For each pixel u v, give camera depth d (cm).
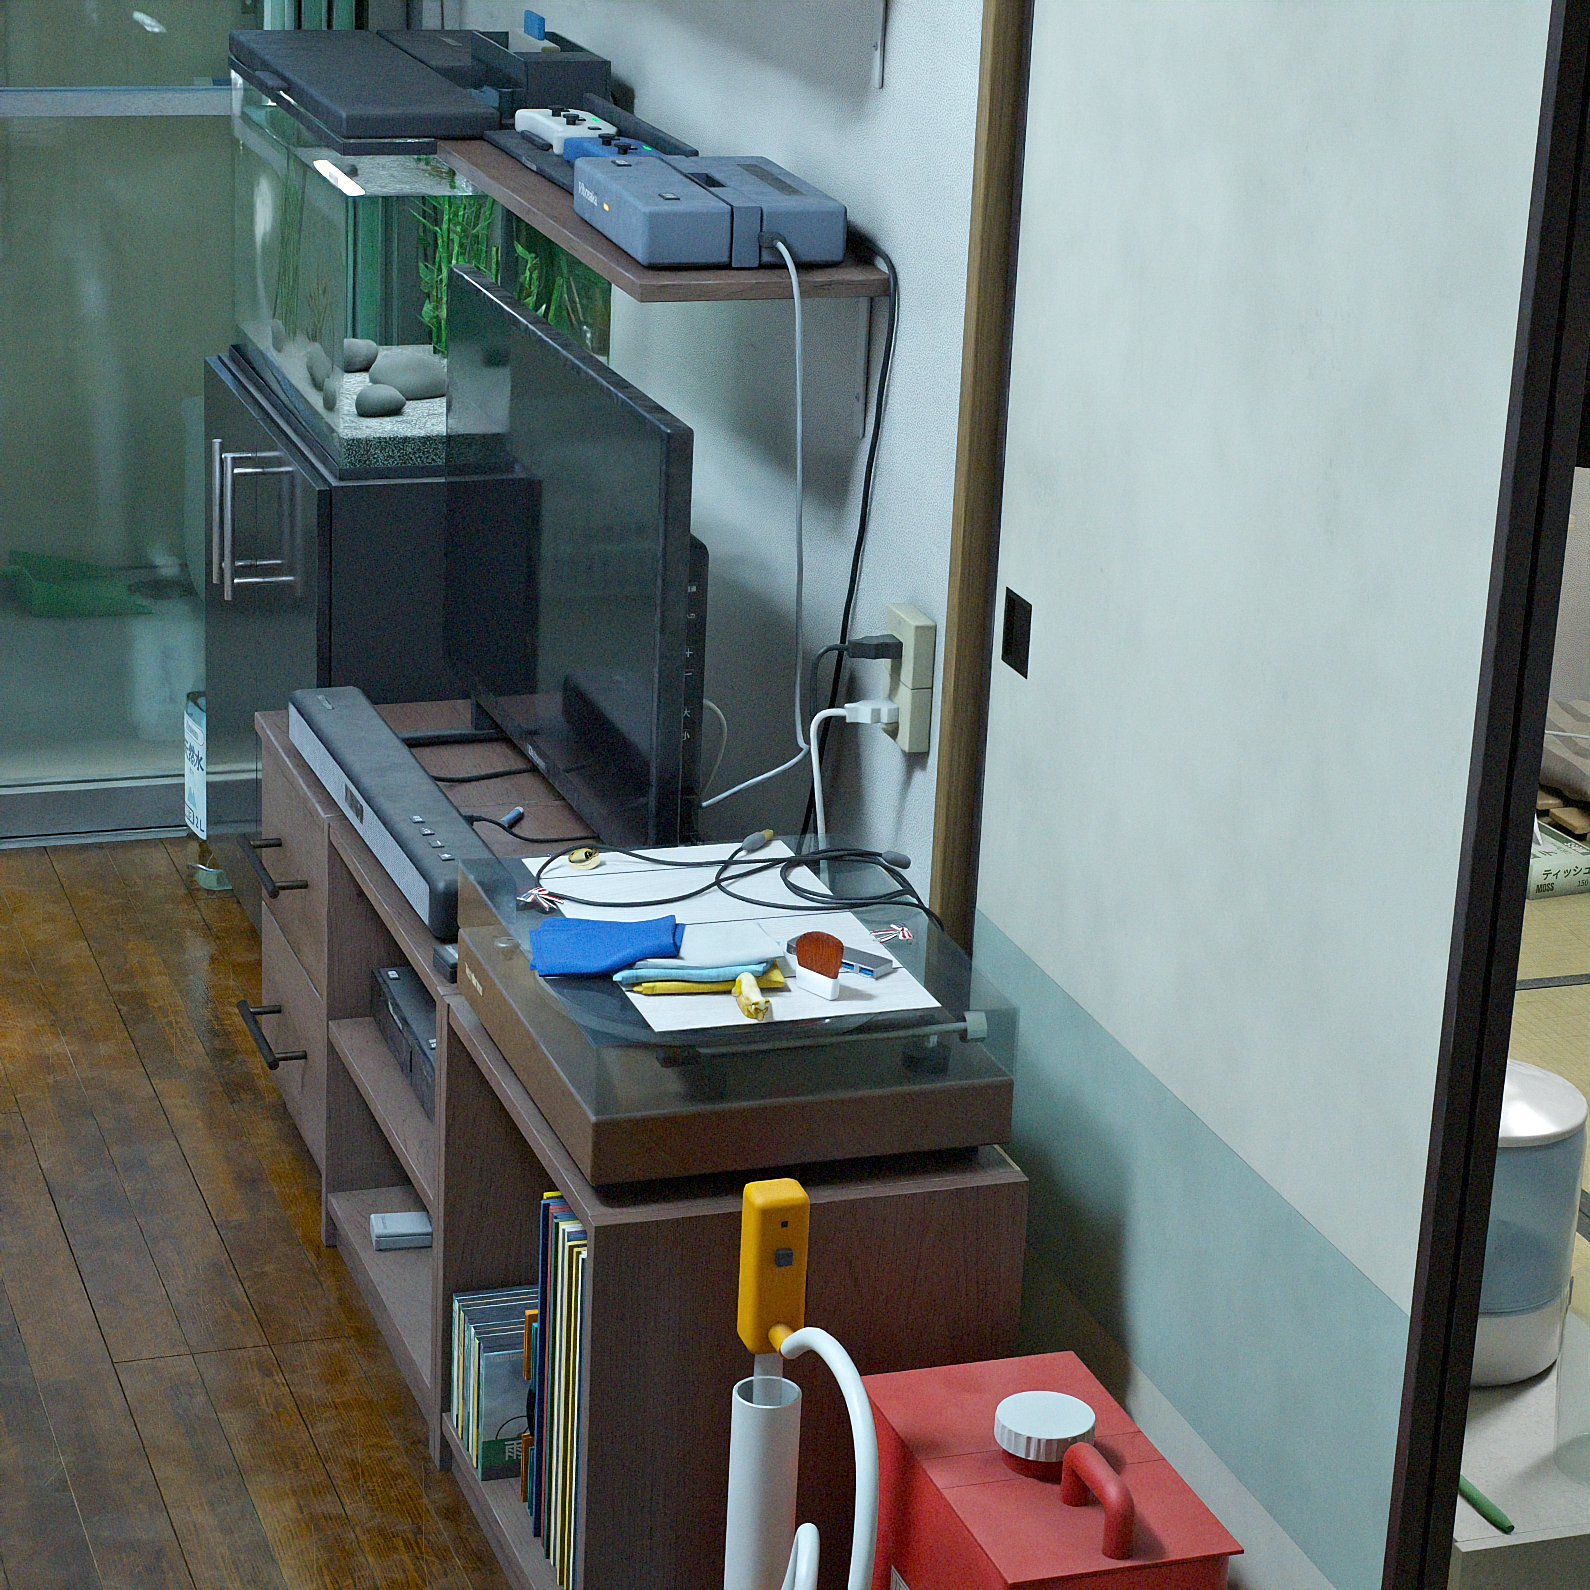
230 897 484.3
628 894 321.8
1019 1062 331.3
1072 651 314.5
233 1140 414.7
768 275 339.7
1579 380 243.8
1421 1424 266.7
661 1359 298.4
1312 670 273.5
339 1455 350.4
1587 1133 433.2
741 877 326.9
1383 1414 270.4
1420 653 258.1
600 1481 300.1
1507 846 253.5
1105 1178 315.0
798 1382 303.2
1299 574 274.5
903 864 333.5
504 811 381.7
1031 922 326.7
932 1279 304.2
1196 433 289.3
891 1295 303.5
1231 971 289.6
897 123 339.1
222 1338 371.0
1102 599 308.0
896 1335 304.8
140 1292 379.5
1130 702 304.1
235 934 472.3
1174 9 288.1
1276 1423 287.1
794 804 378.0
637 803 347.8
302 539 413.6
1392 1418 269.1
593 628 356.9
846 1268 301.3
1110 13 299.2
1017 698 326.4
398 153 397.8
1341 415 266.7
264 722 405.0
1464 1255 263.2
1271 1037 283.7
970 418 325.3
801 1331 278.4
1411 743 260.1
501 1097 318.2
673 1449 301.4
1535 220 239.8
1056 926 321.5
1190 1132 298.4
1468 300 248.9
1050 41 310.7
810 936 301.4
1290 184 271.8
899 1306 304.0
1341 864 271.2
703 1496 303.7
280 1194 402.4
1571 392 243.9
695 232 338.6
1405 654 260.1
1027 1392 289.9
